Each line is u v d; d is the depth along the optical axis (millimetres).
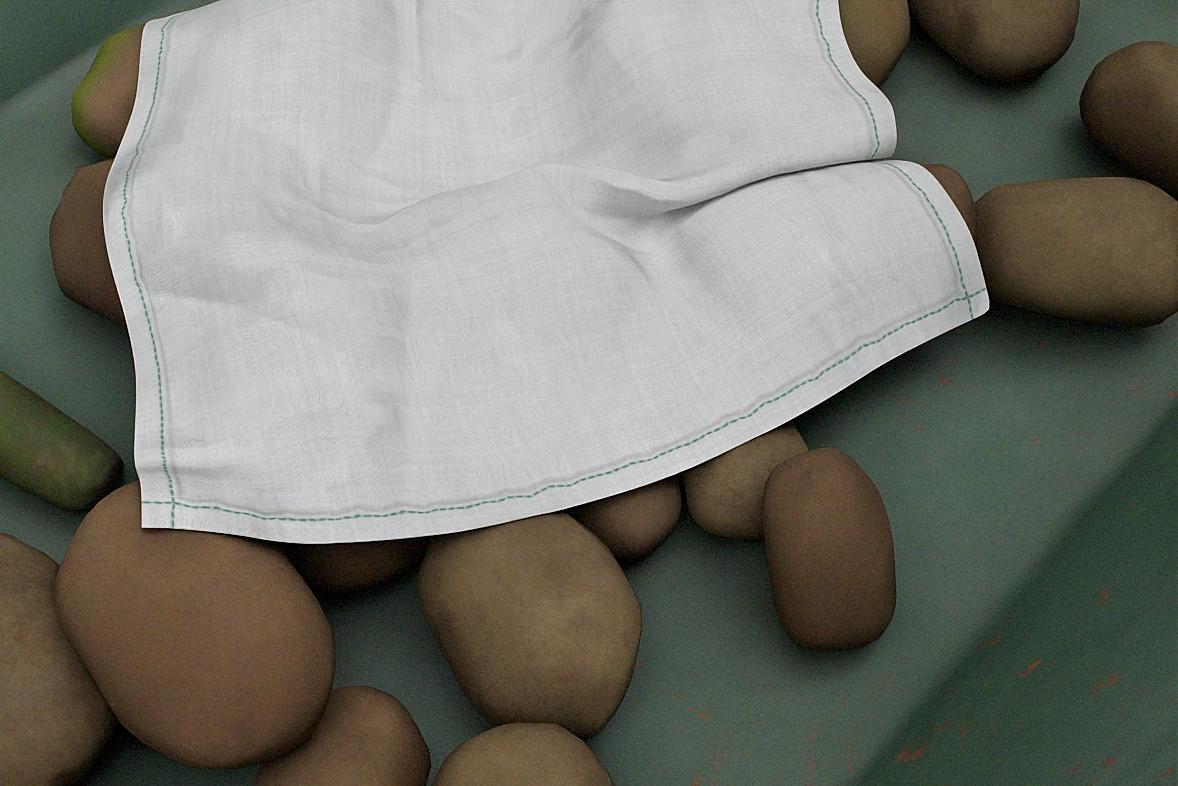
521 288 482
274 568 410
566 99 555
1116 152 558
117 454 491
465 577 439
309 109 528
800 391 477
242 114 522
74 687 410
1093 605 417
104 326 535
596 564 441
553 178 512
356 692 431
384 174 541
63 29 591
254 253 461
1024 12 572
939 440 514
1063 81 605
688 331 494
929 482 505
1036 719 379
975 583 486
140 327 466
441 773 417
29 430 480
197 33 558
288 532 417
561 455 465
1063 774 339
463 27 587
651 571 487
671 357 490
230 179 494
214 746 390
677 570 487
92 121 549
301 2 540
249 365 443
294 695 394
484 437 465
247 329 447
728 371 483
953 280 501
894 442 514
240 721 390
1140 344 537
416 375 461
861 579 440
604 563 443
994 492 504
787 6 543
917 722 451
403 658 469
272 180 505
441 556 445
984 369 530
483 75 576
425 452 451
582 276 484
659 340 492
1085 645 396
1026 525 497
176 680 387
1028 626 446
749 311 488
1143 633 372
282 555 421
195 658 388
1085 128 592
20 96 588
